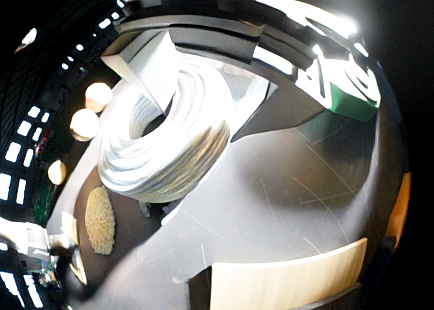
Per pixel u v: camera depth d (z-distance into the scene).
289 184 0.099
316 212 0.083
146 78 0.065
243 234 0.106
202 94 0.089
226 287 0.090
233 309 0.080
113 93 0.297
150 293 0.124
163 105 0.099
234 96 0.140
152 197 0.103
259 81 0.065
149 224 0.146
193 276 0.112
